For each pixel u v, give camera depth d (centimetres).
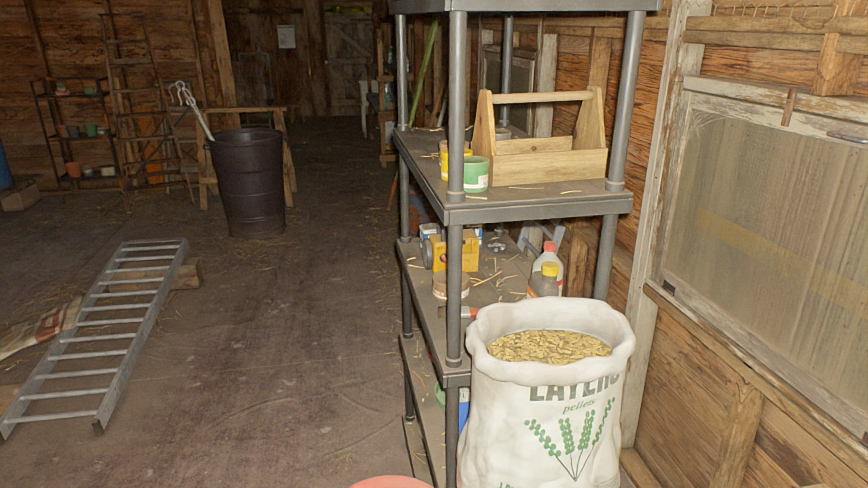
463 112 113.6
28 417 261.5
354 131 963.9
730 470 176.6
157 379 302.9
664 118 192.6
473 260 187.4
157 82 585.1
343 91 1093.0
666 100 190.7
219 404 283.0
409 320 227.4
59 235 505.5
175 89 611.8
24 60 574.5
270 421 270.9
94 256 460.4
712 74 179.7
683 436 210.7
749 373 161.1
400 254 207.3
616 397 114.8
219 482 235.4
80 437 261.1
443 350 144.3
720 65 176.1
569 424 108.1
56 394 274.9
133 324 357.6
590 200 124.9
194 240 491.4
